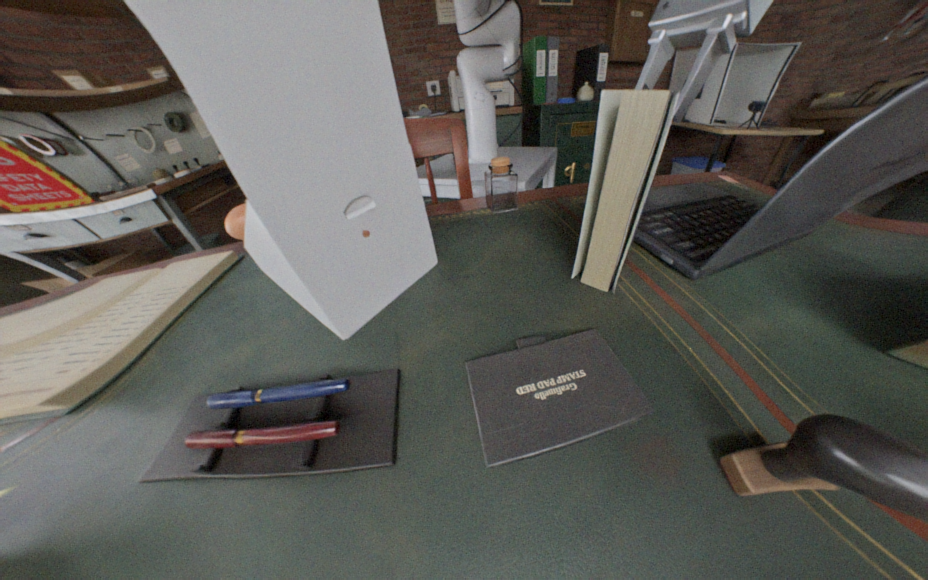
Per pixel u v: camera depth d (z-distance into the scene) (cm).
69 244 99.5
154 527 10.8
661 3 17.3
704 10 14.4
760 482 9.1
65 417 16.8
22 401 16.5
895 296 17.8
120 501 11.9
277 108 12.7
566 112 127.6
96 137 121.4
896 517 8.7
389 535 11.0
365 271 22.2
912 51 166.5
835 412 11.7
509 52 54.3
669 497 10.7
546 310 23.0
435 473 13.4
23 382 18.3
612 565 9.0
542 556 9.8
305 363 20.7
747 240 19.1
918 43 163.6
